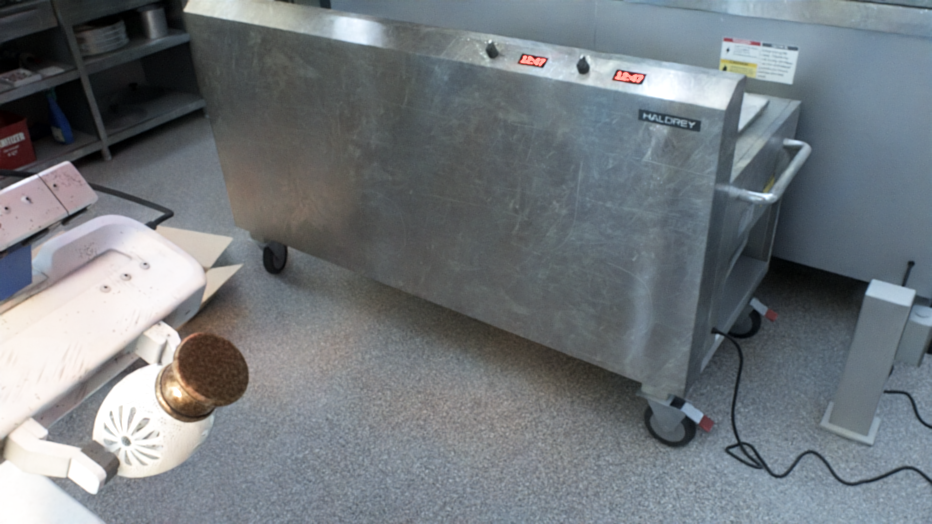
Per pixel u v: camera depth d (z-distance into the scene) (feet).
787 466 5.859
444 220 6.178
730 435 6.152
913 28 5.645
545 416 6.430
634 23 6.935
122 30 11.045
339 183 6.735
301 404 6.697
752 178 5.407
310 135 6.657
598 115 4.891
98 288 1.446
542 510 5.625
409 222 6.438
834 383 6.595
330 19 6.047
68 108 11.230
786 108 5.935
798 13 6.051
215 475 6.061
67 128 10.837
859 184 6.449
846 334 7.135
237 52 6.703
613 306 5.569
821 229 6.825
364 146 6.318
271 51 6.435
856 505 5.528
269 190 7.409
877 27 5.777
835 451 5.960
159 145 11.643
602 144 4.975
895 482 5.683
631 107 4.728
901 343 5.489
